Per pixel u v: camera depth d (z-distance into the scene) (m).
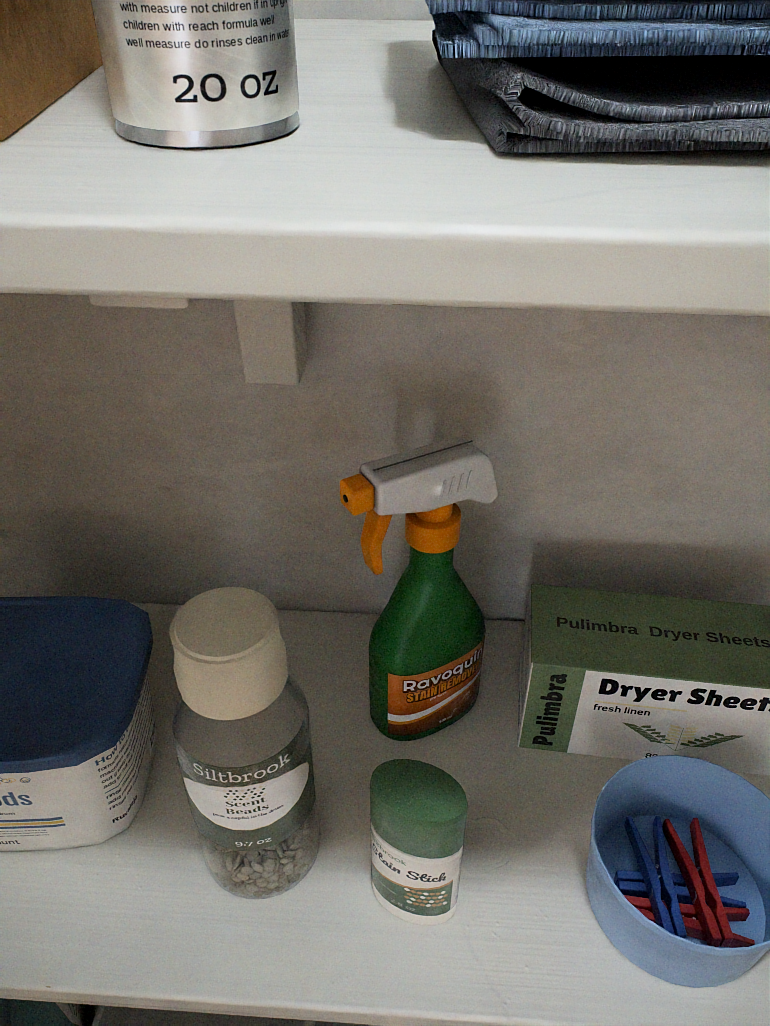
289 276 0.183
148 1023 0.852
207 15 0.200
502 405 0.544
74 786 0.463
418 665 0.520
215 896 0.485
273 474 0.591
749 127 0.205
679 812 0.520
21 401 0.566
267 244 0.179
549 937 0.467
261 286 0.185
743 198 0.190
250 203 0.185
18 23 0.234
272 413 0.559
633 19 0.210
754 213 0.181
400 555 0.632
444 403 0.545
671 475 0.570
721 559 0.614
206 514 0.619
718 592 0.635
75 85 0.280
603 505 0.590
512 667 0.625
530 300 0.183
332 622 0.661
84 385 0.554
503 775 0.551
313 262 0.180
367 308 0.507
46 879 0.493
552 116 0.206
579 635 0.532
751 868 0.493
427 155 0.216
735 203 0.187
